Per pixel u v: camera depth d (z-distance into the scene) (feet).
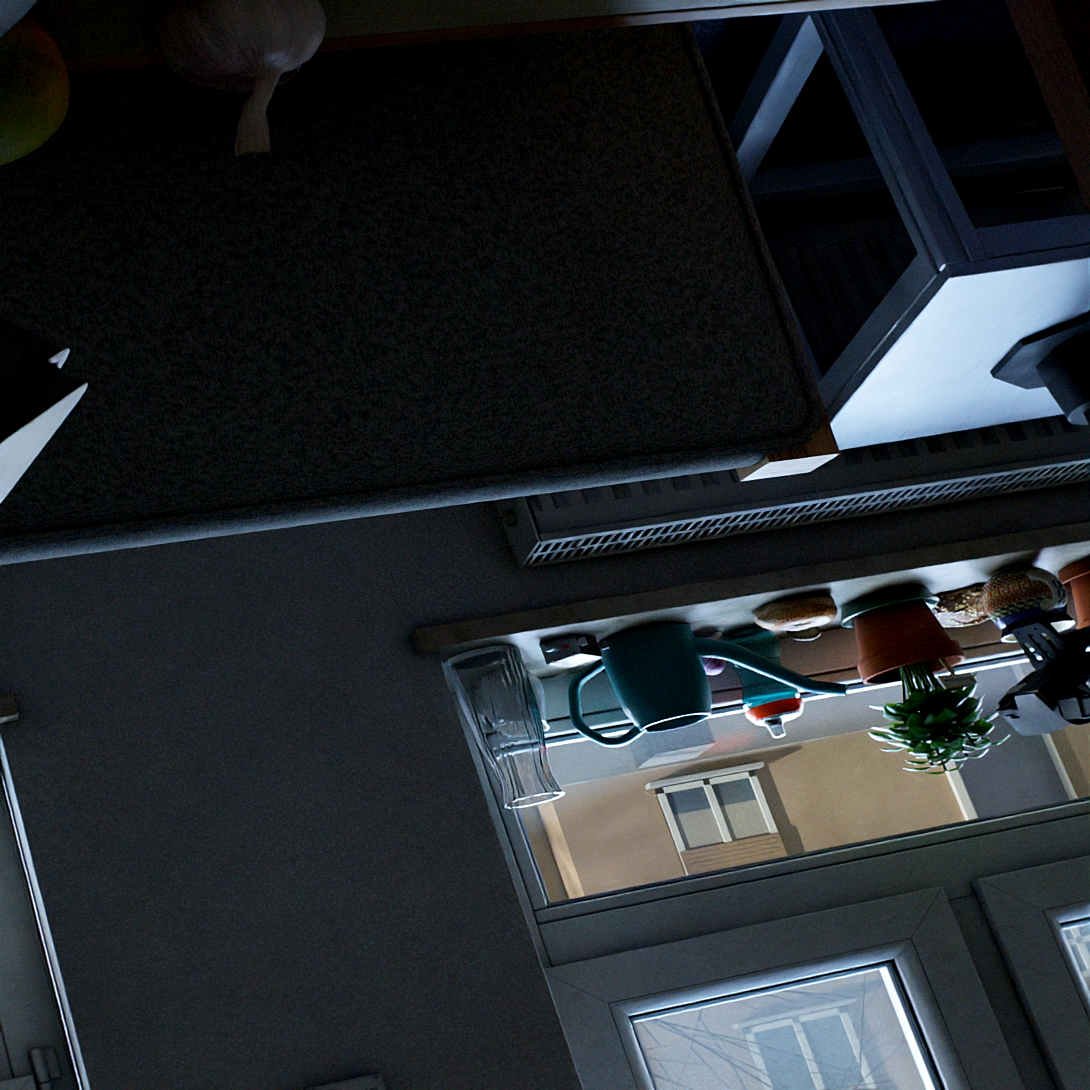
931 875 8.313
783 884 8.182
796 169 7.824
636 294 3.051
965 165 7.936
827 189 7.862
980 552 7.995
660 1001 7.842
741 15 2.827
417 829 7.230
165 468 2.793
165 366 2.819
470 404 2.924
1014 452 7.839
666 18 2.790
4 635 7.242
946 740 7.991
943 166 6.170
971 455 7.795
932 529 8.110
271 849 7.106
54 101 2.368
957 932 8.159
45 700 7.174
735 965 7.937
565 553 7.534
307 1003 6.915
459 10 2.652
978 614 8.509
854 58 6.286
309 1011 6.906
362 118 3.024
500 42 3.114
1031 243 6.110
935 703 8.093
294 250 2.922
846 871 8.253
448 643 7.435
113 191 2.891
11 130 2.339
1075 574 8.412
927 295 6.195
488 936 7.121
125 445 2.783
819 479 7.631
